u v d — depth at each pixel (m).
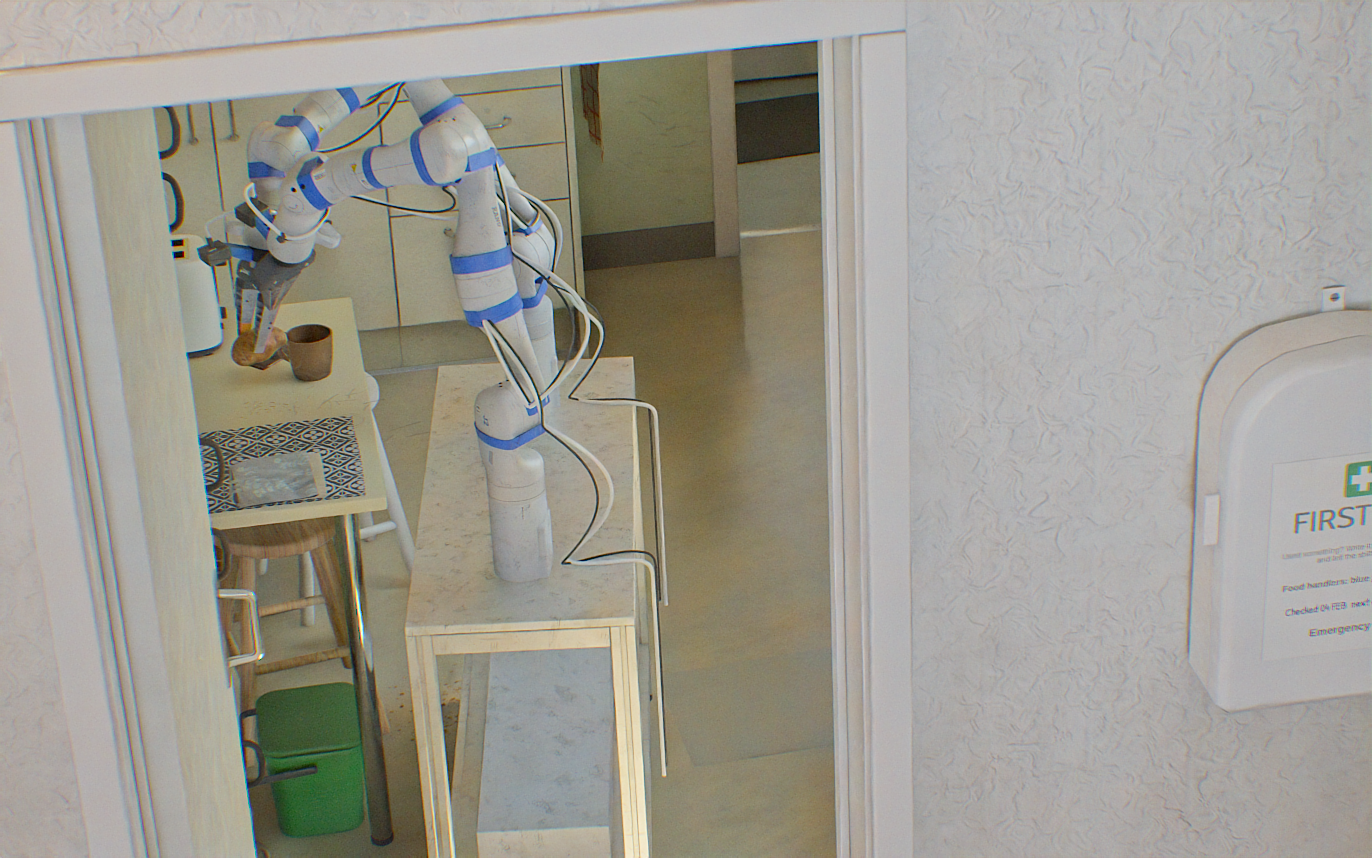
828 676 5.645
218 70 2.651
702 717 5.533
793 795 5.288
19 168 2.660
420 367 6.954
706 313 7.178
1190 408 3.026
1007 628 3.110
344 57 2.667
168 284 3.621
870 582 3.033
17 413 2.770
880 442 2.956
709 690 5.618
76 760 2.957
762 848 5.144
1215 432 2.969
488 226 4.375
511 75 6.591
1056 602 3.107
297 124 4.790
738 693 5.604
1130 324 2.967
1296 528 2.980
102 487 3.010
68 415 2.798
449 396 5.165
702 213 7.427
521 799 4.873
